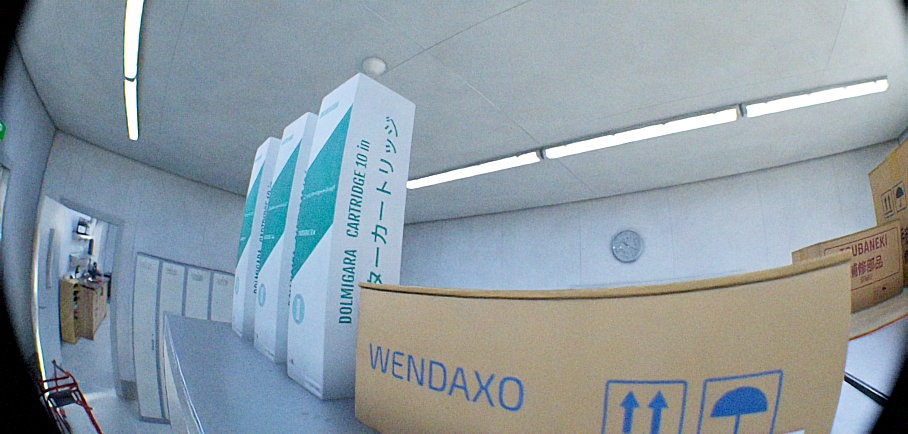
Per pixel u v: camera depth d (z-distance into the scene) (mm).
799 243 1805
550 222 3466
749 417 78
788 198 1966
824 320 69
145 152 2336
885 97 765
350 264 315
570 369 141
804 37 791
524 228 3640
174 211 2930
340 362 279
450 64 1373
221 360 285
